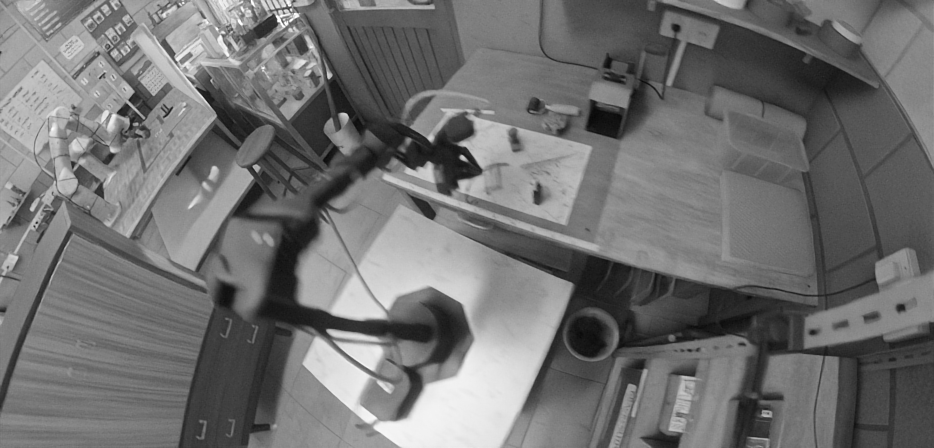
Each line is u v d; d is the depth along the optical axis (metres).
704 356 0.429
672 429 0.522
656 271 0.623
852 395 0.315
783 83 0.802
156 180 0.757
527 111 0.880
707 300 1.183
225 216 1.228
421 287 0.574
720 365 0.396
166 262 0.546
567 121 0.873
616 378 1.032
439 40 1.175
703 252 0.640
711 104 0.841
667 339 0.724
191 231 1.129
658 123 0.878
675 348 0.567
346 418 0.908
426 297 0.554
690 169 0.779
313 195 0.244
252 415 0.668
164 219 1.142
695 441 0.325
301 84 1.521
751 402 0.210
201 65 1.125
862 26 0.523
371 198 1.611
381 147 0.361
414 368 0.468
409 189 0.729
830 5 0.538
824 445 0.272
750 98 0.814
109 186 0.699
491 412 0.438
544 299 0.571
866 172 0.510
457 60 1.229
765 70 0.799
